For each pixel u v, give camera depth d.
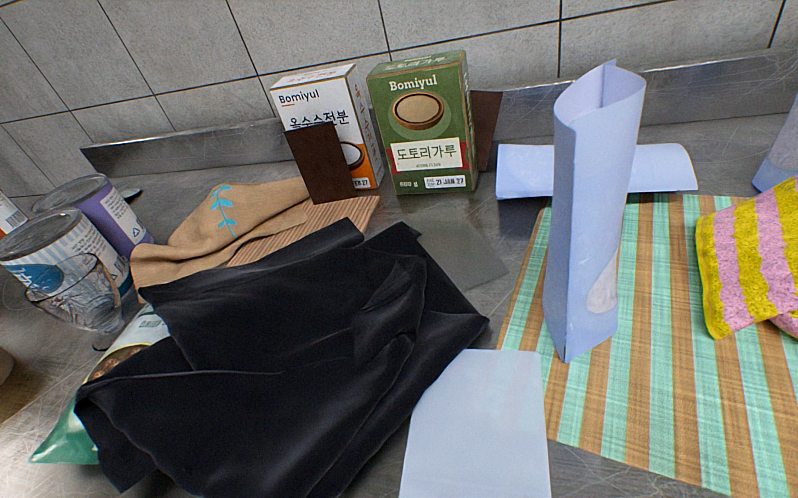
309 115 0.557
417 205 0.556
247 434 0.327
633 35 0.542
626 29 0.539
